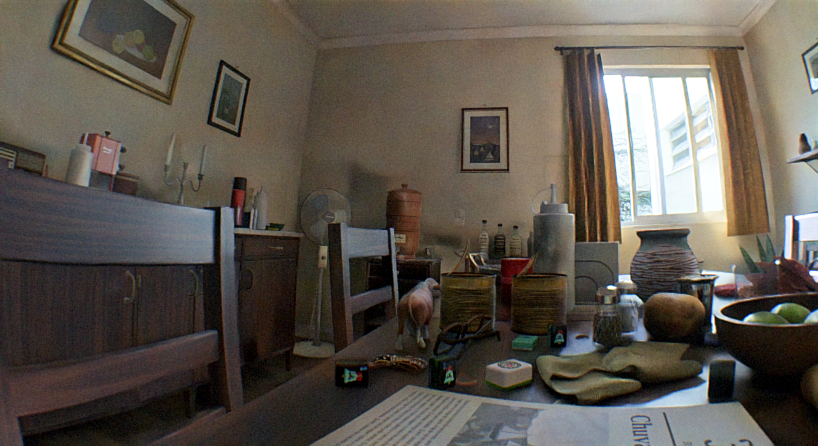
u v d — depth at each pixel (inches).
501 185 115.69
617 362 13.51
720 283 32.64
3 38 36.68
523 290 20.99
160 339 46.03
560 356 15.30
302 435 8.09
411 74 131.58
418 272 96.28
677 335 16.34
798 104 86.35
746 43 112.55
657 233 27.16
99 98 55.53
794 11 84.85
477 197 115.88
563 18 120.75
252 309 69.61
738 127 103.91
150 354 13.26
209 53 85.22
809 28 79.14
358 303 35.98
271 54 111.94
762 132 104.52
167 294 49.18
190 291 54.08
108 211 12.96
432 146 122.96
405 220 100.21
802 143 79.96
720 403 8.18
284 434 7.97
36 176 9.78
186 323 51.94
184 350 15.42
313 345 97.72
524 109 121.29
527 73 124.58
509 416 9.40
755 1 98.91
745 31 111.73
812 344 7.73
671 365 11.49
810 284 15.46
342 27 131.31
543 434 8.18
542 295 20.43
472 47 130.63
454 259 111.59
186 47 77.55
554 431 8.30
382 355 14.52
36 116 43.09
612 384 10.75
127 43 61.07
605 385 10.69
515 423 8.93
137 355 12.52
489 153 118.81
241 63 97.72
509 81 124.85
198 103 81.68
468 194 116.62
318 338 99.32
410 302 17.02
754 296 17.19
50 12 44.70
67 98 48.96
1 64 36.68
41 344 27.38
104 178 45.67
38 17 42.56
